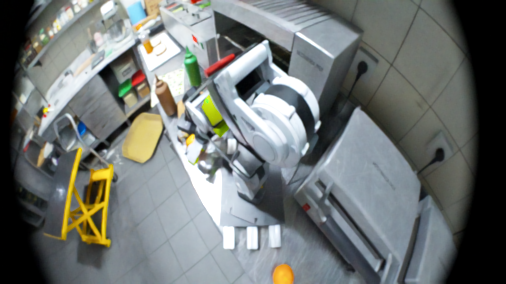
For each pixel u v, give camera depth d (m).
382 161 0.301
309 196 0.368
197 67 0.686
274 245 0.381
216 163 0.544
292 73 0.345
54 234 0.460
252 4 0.371
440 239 0.157
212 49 0.652
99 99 1.204
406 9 0.219
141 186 1.359
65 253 0.798
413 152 0.363
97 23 1.119
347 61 0.347
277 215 0.418
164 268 0.995
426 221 0.213
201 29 0.666
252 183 0.319
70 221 1.022
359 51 0.406
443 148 0.221
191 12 0.813
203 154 0.562
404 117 0.365
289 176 0.514
